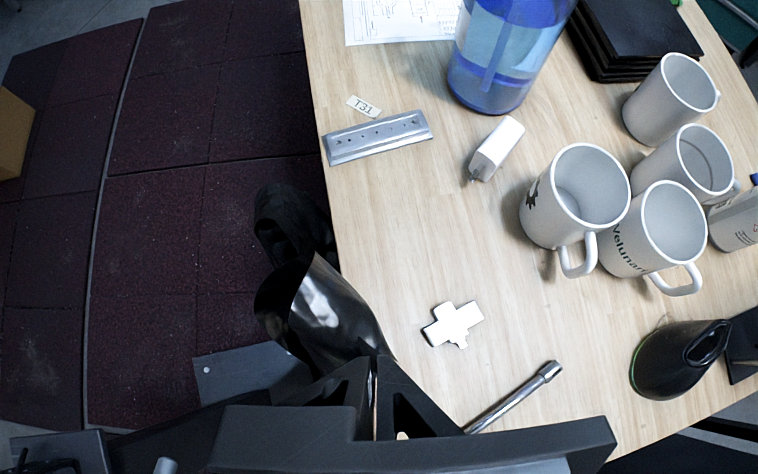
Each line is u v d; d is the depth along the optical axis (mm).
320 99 442
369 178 415
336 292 145
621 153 418
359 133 416
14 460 358
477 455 68
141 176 1393
